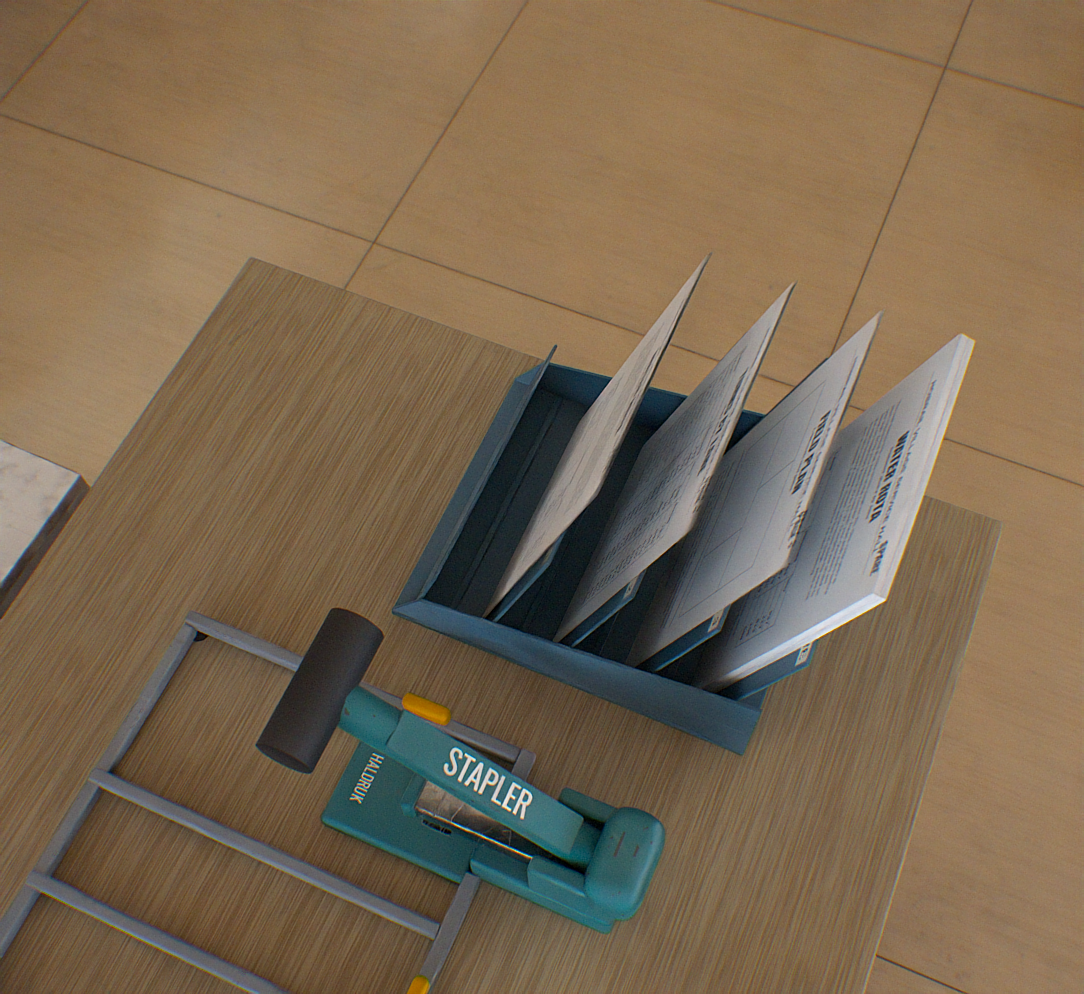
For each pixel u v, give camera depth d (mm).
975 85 2412
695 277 894
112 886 974
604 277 2203
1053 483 2003
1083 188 2290
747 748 1022
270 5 2531
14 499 1184
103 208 2286
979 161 2322
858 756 1018
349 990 937
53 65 2457
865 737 1026
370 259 2225
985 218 2258
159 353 2134
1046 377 2097
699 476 848
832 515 915
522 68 2443
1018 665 1859
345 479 1143
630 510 1039
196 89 2424
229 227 2262
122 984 940
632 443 1151
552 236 2247
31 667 1060
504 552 1100
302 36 2489
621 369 1049
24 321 2168
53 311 2178
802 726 1030
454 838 972
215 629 1055
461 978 941
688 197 2287
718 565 934
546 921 960
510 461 1143
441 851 967
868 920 958
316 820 997
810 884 971
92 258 2232
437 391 1187
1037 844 1736
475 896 969
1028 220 2255
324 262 2223
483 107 2395
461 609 1075
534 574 915
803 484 834
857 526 853
